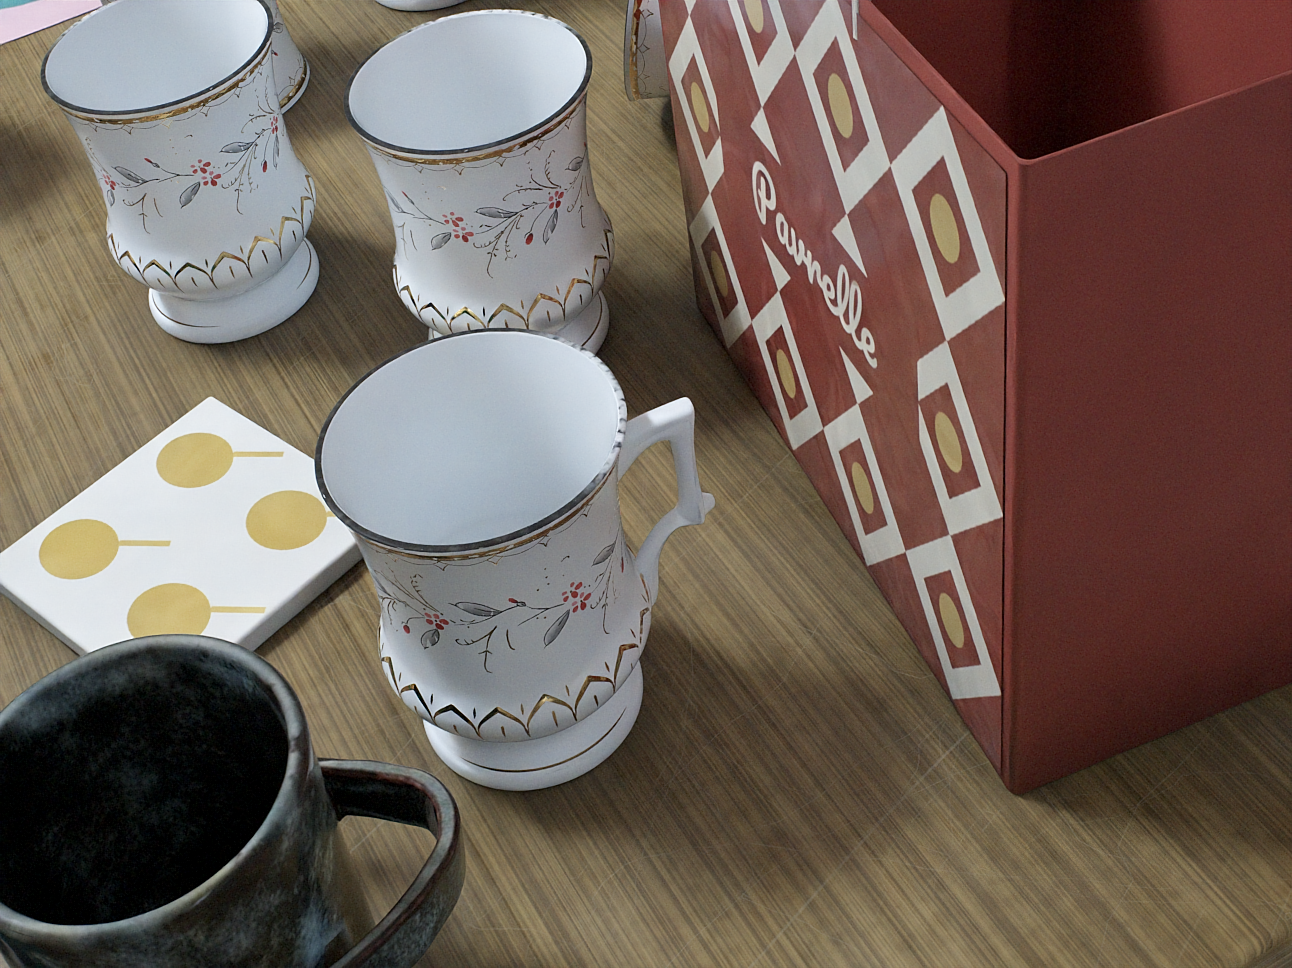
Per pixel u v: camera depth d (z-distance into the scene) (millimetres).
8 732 438
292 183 692
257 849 401
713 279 648
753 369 635
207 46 700
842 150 479
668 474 626
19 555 626
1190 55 602
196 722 464
